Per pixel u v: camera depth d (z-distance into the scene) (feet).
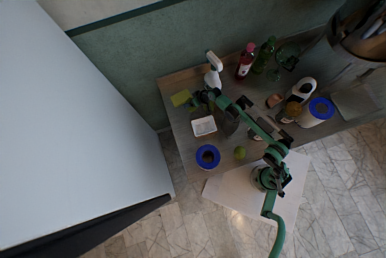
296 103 2.634
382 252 4.573
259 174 2.785
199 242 4.892
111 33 2.042
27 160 0.916
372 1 1.905
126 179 2.068
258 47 3.115
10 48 1.042
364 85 3.037
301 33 3.137
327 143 5.350
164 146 5.639
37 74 1.192
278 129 1.906
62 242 0.960
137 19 1.986
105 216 1.470
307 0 2.528
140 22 2.030
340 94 3.038
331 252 4.642
